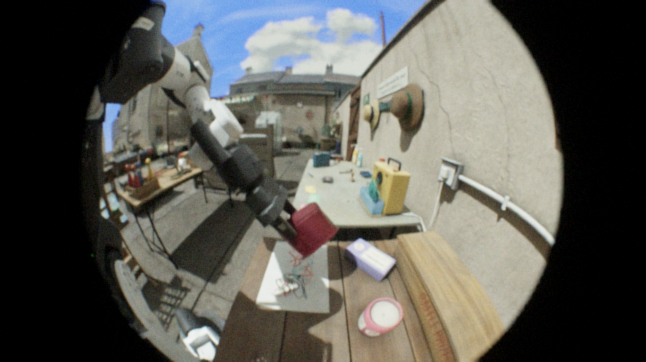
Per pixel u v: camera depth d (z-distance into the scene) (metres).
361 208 0.760
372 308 0.214
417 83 0.686
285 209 0.357
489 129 0.266
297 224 0.300
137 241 0.679
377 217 0.678
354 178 1.234
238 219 1.702
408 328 0.177
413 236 0.389
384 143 1.264
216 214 1.710
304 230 0.296
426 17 0.361
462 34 0.210
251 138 2.121
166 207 1.525
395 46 0.837
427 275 0.241
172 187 0.835
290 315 0.238
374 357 0.124
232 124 0.242
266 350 0.137
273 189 0.305
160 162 4.057
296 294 0.299
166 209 1.480
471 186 0.369
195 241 1.150
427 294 0.205
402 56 0.779
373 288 0.318
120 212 0.322
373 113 1.397
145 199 0.508
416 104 0.687
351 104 2.731
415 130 0.777
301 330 0.202
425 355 0.081
